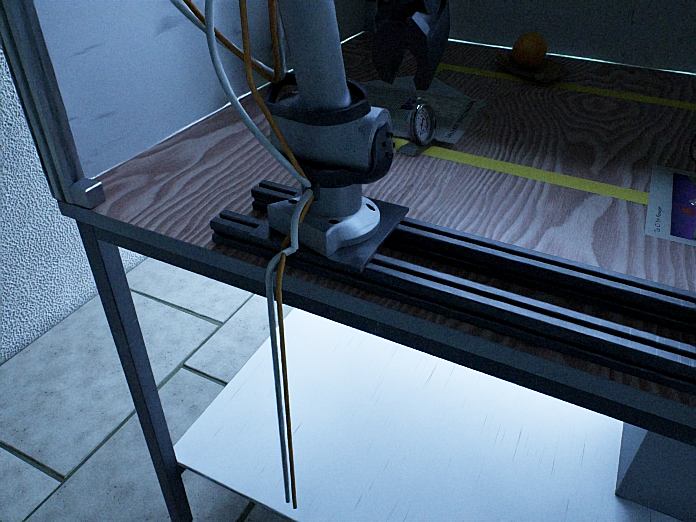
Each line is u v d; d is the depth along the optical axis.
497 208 0.727
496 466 1.097
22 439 1.398
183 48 0.871
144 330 1.717
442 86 1.096
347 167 0.552
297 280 0.606
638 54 1.205
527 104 1.026
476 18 1.315
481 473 1.084
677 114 0.998
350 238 0.585
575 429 1.170
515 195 0.755
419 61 0.682
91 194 0.704
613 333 0.502
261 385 1.253
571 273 0.567
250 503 1.274
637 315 0.554
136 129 0.824
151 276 1.933
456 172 0.806
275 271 0.615
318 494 1.044
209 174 0.791
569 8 1.222
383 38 0.671
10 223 1.506
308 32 0.454
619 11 1.182
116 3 0.734
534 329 0.522
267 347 1.349
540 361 0.517
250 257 0.633
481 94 1.065
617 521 1.010
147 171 0.795
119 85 0.775
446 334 0.551
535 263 0.580
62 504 1.261
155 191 0.750
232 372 1.584
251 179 0.781
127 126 0.808
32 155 1.509
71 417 1.454
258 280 0.634
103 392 1.521
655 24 1.163
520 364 0.530
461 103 1.015
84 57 0.714
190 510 1.194
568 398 0.538
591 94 1.074
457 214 0.714
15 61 0.622
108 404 1.489
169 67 0.857
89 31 0.710
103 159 0.786
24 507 1.255
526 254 0.594
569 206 0.734
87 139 0.754
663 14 1.148
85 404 1.488
